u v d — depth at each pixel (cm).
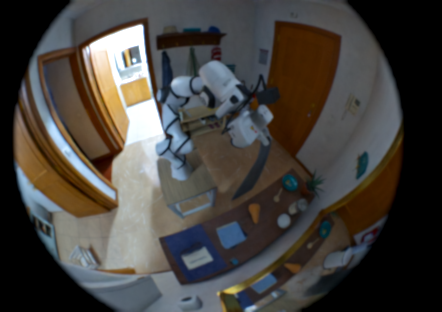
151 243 95.4
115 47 216.0
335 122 97.3
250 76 221.7
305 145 155.5
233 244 46.9
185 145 73.2
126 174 163.3
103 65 133.3
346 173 37.1
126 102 316.7
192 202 139.4
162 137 226.4
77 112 111.3
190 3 93.1
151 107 318.4
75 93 94.0
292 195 65.5
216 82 32.6
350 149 54.4
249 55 190.0
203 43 144.2
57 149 44.2
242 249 45.1
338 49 51.4
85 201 79.4
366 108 43.4
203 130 228.5
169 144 70.7
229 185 156.6
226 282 24.7
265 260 30.8
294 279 8.1
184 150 73.7
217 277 33.3
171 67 154.4
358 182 18.5
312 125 134.0
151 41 115.4
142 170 171.2
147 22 92.2
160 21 99.8
